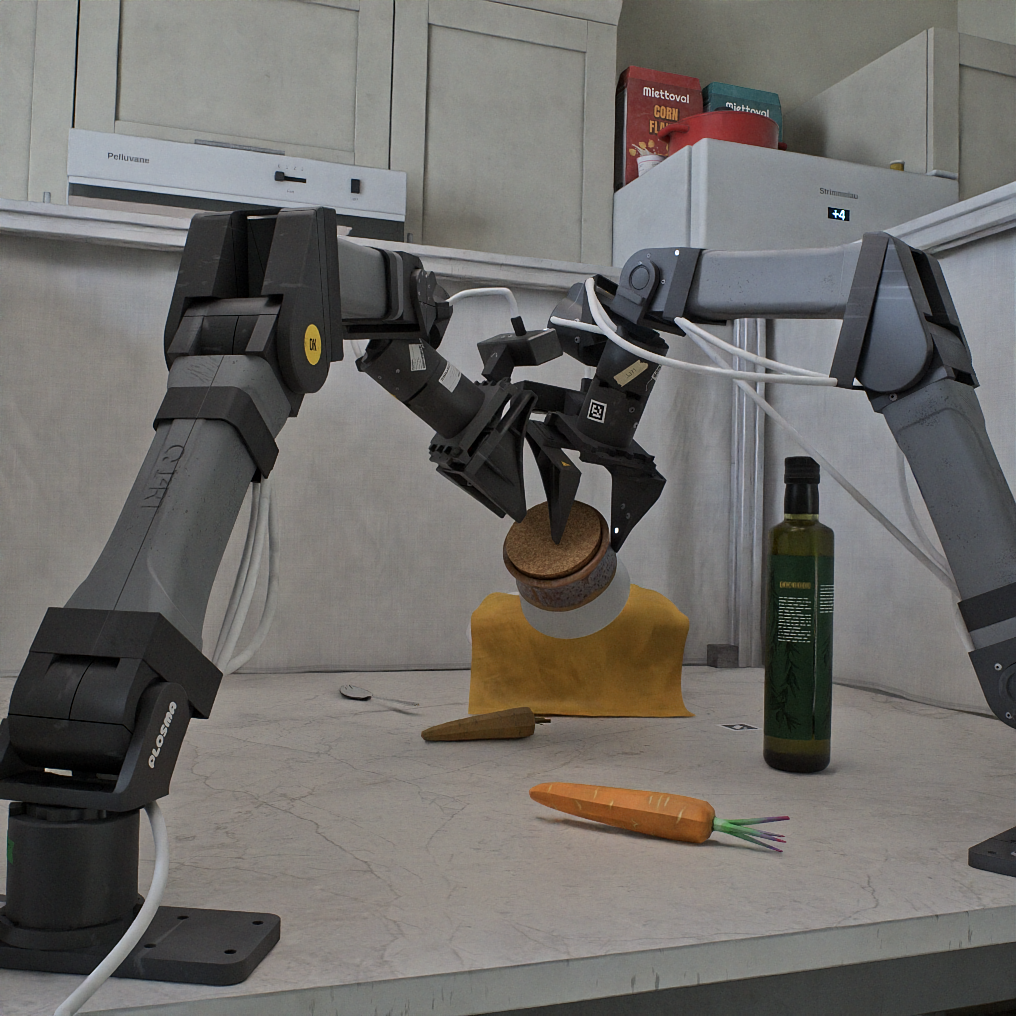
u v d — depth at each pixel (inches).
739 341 73.26
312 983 20.24
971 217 53.26
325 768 38.56
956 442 32.04
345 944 22.21
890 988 24.82
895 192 85.82
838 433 65.75
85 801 20.90
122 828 21.29
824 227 83.51
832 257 34.84
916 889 26.59
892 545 61.95
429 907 24.55
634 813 30.62
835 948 23.87
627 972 22.19
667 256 38.88
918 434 32.71
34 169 78.97
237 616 25.18
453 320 68.21
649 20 109.32
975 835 31.64
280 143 84.98
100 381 61.32
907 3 120.12
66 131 79.74
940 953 25.31
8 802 32.59
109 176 74.97
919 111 94.32
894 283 32.67
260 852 28.36
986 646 30.92
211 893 25.07
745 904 25.26
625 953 22.22
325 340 28.90
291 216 28.21
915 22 120.43
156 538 23.75
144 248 61.07
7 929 20.61
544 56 92.89
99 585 23.20
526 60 92.33
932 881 27.24
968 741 46.79
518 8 91.85
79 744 21.42
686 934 23.25
